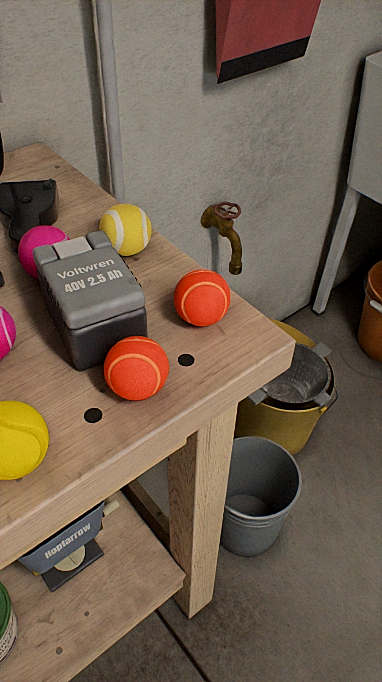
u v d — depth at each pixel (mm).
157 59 1007
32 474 510
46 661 983
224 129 1220
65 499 508
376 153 1446
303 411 1361
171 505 961
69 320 538
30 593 1062
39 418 492
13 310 660
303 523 1428
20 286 690
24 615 1035
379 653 1223
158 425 550
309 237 1733
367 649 1228
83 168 1041
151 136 1101
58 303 552
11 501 491
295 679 1186
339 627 1259
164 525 1178
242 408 1446
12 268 713
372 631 1254
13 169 883
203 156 1227
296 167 1474
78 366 586
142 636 1239
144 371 529
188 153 1192
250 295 1707
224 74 1048
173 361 609
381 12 1330
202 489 842
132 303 559
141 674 1188
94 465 518
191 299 604
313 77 1309
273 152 1375
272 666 1202
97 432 543
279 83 1247
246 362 609
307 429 1460
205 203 1322
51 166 891
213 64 1096
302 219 1645
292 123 1357
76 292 557
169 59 1023
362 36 1337
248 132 1275
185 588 1155
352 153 1514
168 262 727
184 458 802
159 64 1016
